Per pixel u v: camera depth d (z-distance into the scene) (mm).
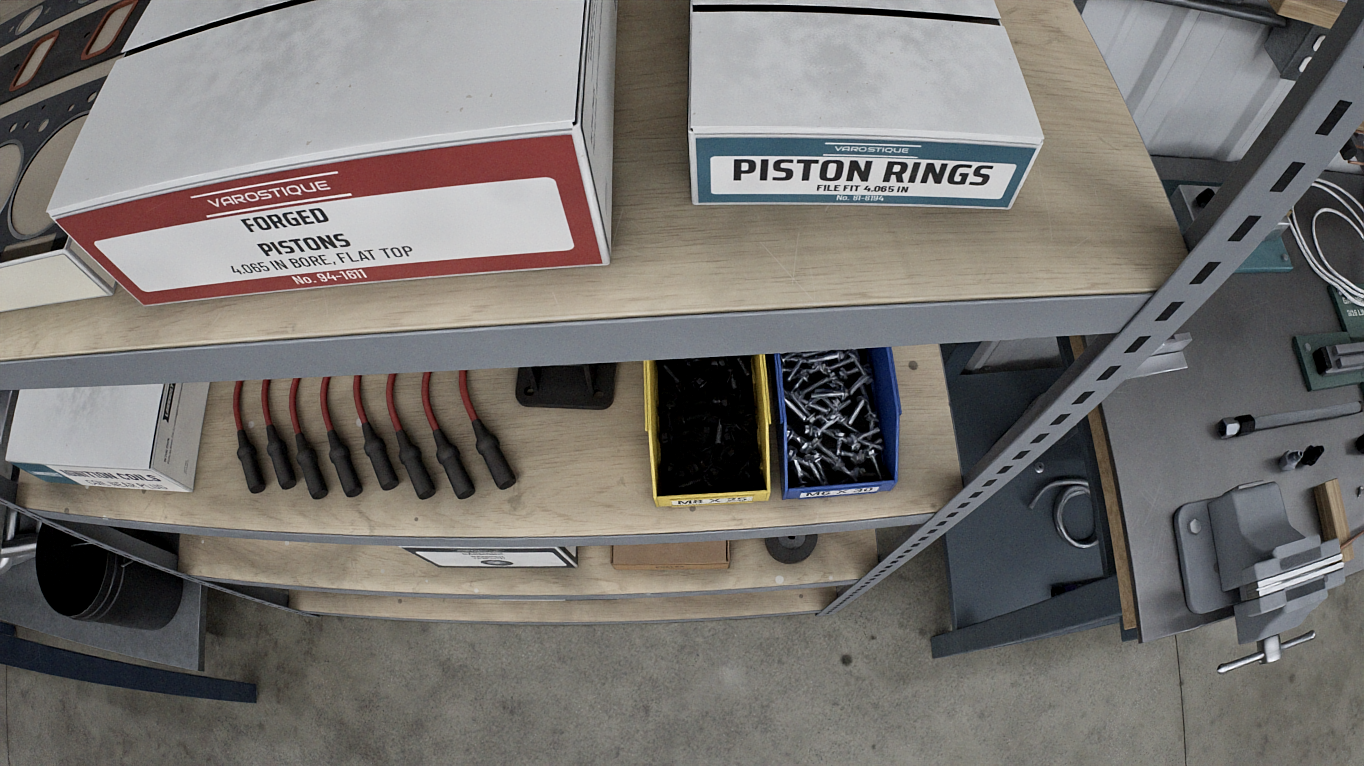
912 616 1566
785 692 1503
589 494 726
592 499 724
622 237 338
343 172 258
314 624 1558
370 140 248
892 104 301
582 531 710
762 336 341
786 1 331
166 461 676
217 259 298
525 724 1474
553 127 250
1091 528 1456
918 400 762
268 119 256
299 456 721
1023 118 299
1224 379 806
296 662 1514
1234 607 652
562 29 269
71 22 456
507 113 250
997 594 1408
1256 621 607
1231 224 263
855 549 1119
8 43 468
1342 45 197
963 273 327
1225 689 1420
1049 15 408
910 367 778
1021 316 337
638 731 1470
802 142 304
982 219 340
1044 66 387
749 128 297
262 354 330
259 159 247
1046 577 1417
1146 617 689
